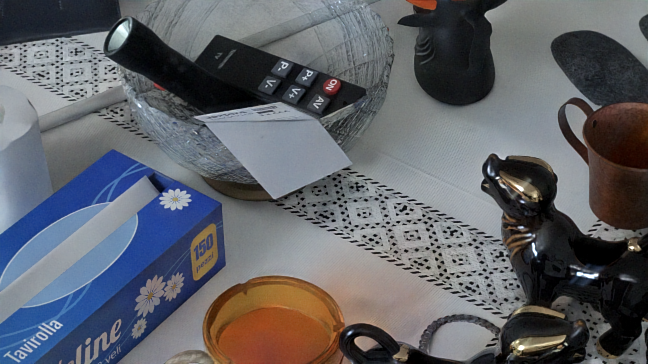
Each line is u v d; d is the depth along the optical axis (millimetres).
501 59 1436
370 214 1262
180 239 1135
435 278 1200
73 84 1406
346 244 1231
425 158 1319
